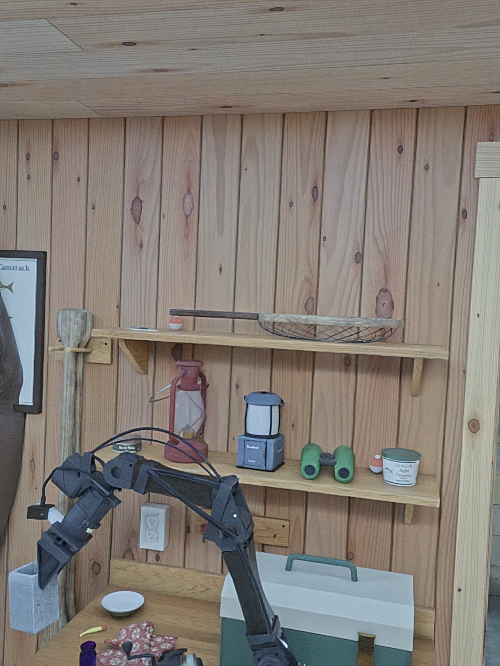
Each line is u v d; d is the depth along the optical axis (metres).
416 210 1.501
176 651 1.298
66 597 1.713
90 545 1.758
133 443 1.587
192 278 1.649
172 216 1.656
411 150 1.498
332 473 1.483
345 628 1.262
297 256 1.577
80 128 1.710
